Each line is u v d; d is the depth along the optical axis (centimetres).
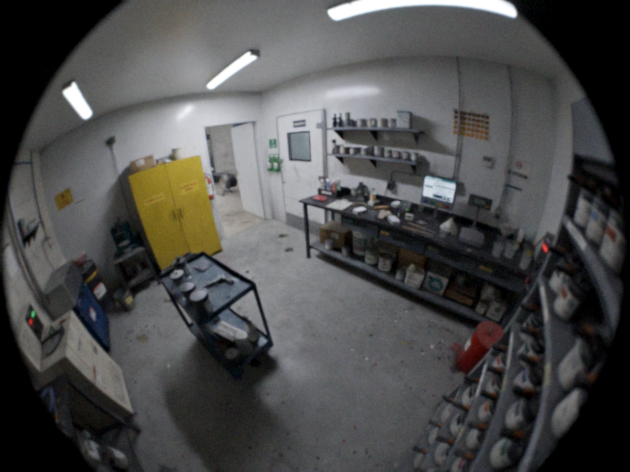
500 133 128.8
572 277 28.4
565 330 27.4
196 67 147.8
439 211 210.3
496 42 58.0
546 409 14.0
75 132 122.7
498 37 49.6
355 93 216.0
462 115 148.4
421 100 169.9
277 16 85.4
